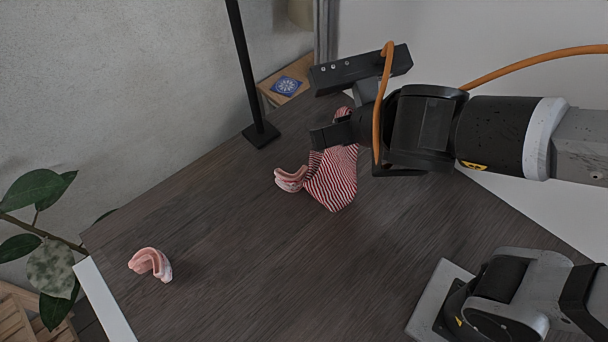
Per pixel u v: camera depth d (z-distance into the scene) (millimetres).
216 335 495
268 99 1400
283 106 768
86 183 1132
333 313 508
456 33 496
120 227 600
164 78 1101
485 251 560
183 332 498
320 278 539
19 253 878
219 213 612
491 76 296
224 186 645
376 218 599
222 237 584
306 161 676
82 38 873
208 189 642
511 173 238
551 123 211
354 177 591
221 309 515
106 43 919
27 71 834
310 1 1058
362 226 590
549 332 488
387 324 498
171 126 1236
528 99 229
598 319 275
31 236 905
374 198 623
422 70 581
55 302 943
